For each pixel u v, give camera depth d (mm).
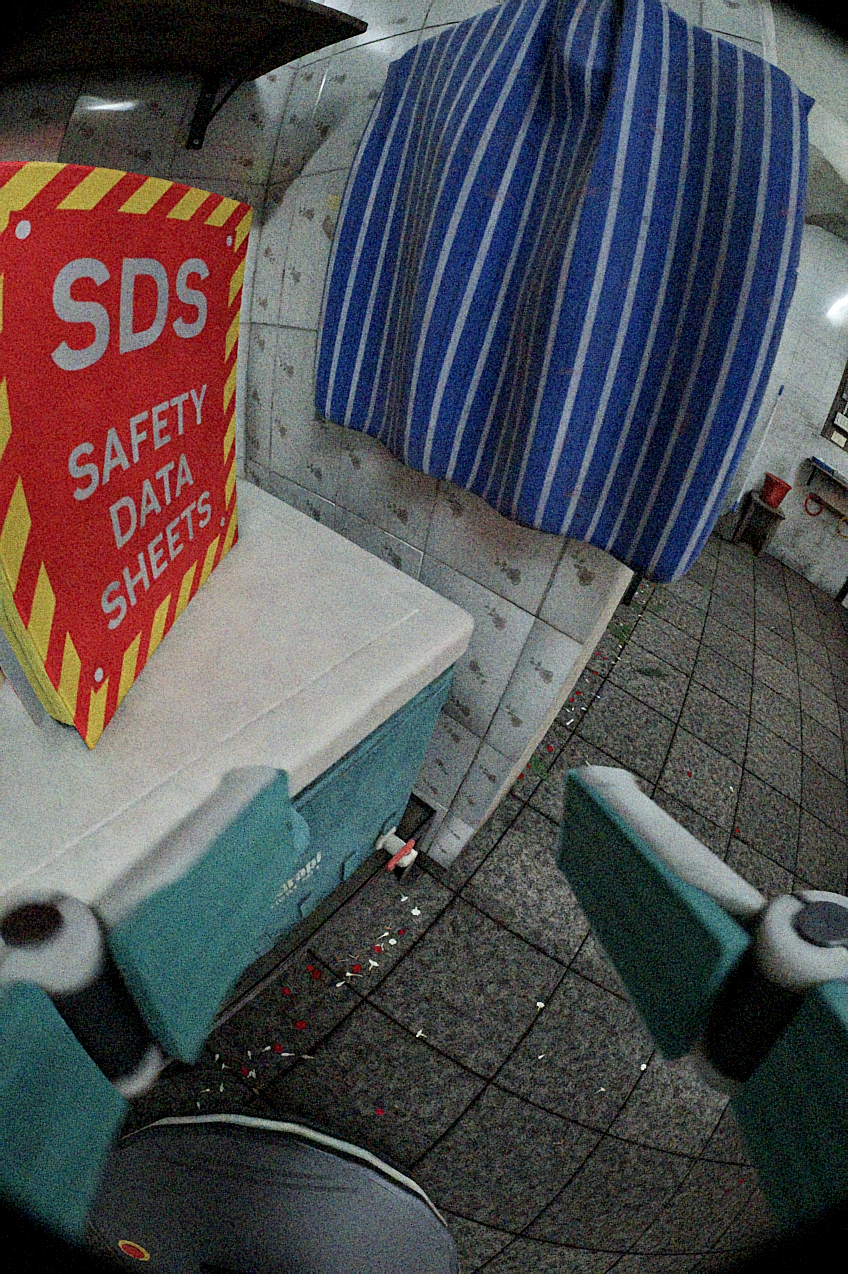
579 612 438
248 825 66
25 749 202
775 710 1479
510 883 874
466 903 827
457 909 813
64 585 179
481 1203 291
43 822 175
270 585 373
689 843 54
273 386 566
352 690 306
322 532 458
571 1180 324
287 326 500
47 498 152
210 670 290
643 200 199
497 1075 537
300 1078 485
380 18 159
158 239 152
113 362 167
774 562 2862
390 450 459
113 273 135
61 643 182
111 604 226
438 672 385
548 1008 655
